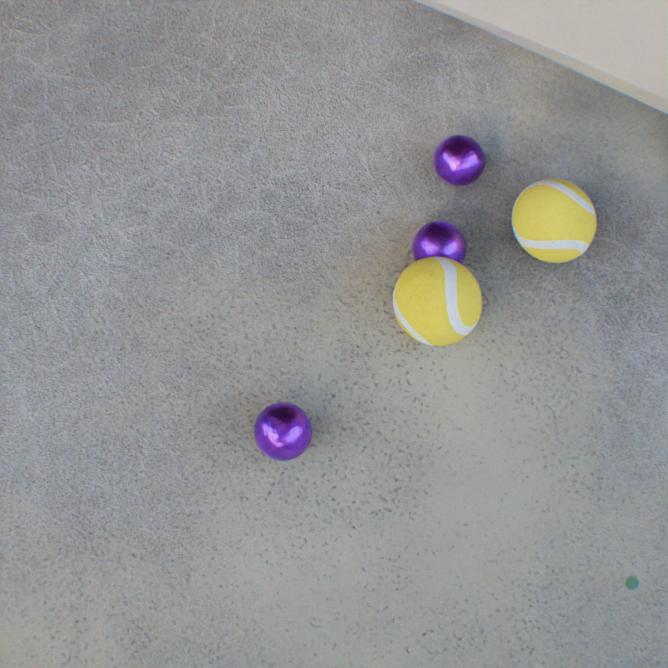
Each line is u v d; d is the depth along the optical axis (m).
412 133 0.884
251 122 0.895
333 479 0.772
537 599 0.733
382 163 0.874
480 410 0.788
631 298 0.818
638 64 0.191
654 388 0.789
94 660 0.728
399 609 0.734
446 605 0.734
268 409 0.756
